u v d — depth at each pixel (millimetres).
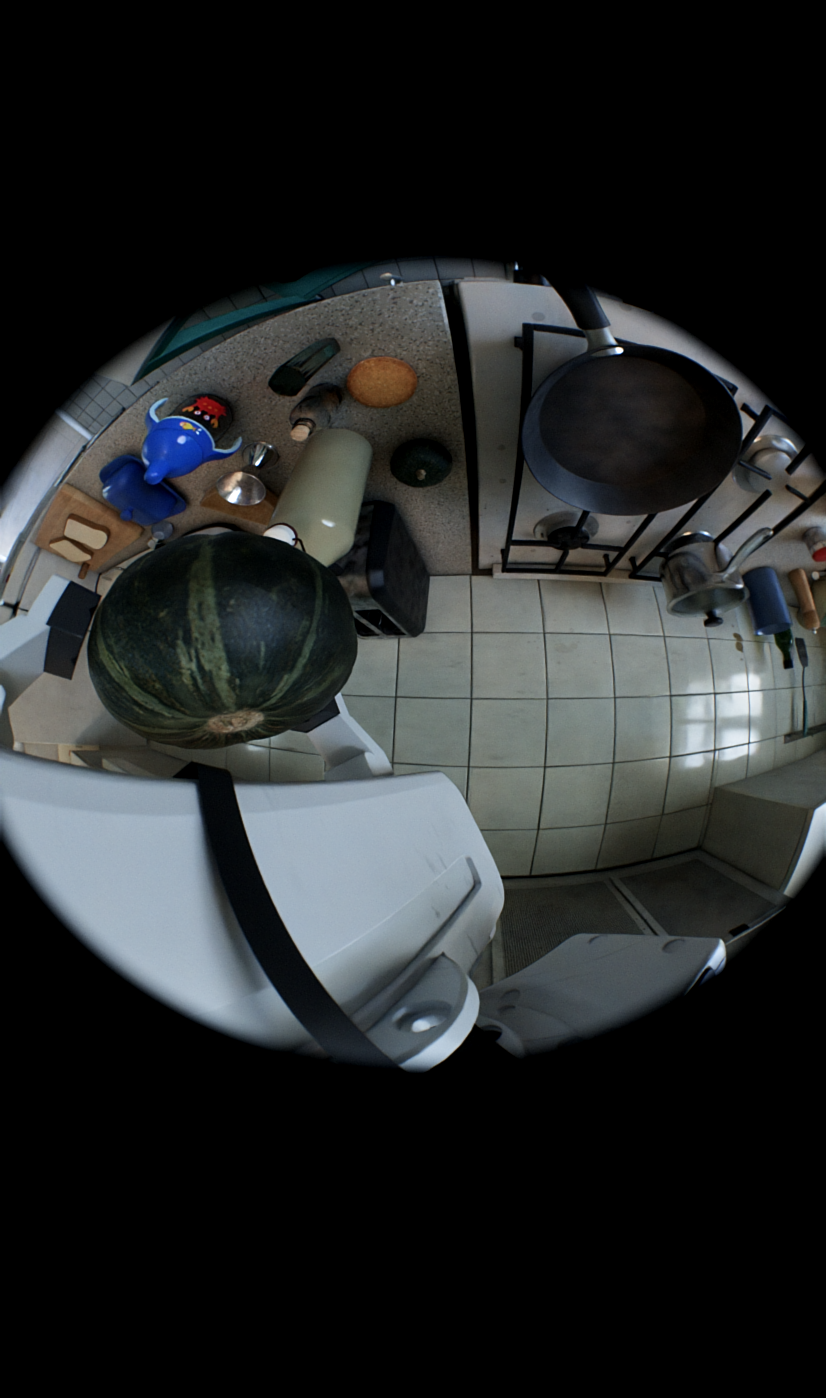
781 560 284
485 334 118
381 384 181
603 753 503
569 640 564
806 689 372
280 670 51
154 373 323
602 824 469
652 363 79
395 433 259
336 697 108
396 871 56
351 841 53
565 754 518
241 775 624
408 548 454
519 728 546
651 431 160
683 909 205
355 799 65
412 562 481
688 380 75
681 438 150
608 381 121
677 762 460
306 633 52
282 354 128
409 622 499
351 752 103
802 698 373
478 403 212
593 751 508
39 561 291
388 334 121
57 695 392
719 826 356
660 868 363
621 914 261
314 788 57
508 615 598
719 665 478
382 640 633
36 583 299
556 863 464
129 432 154
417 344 134
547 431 205
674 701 491
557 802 498
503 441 266
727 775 414
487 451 287
